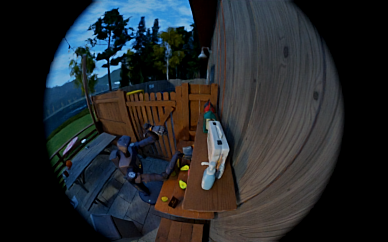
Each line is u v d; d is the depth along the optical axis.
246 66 0.353
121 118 1.597
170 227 0.442
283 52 0.112
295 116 0.110
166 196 0.605
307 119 0.075
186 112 1.293
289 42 0.078
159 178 0.670
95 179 0.911
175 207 0.508
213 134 0.457
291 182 0.072
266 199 0.118
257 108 0.288
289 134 0.125
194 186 0.340
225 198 0.268
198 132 0.770
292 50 0.080
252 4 0.113
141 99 1.344
